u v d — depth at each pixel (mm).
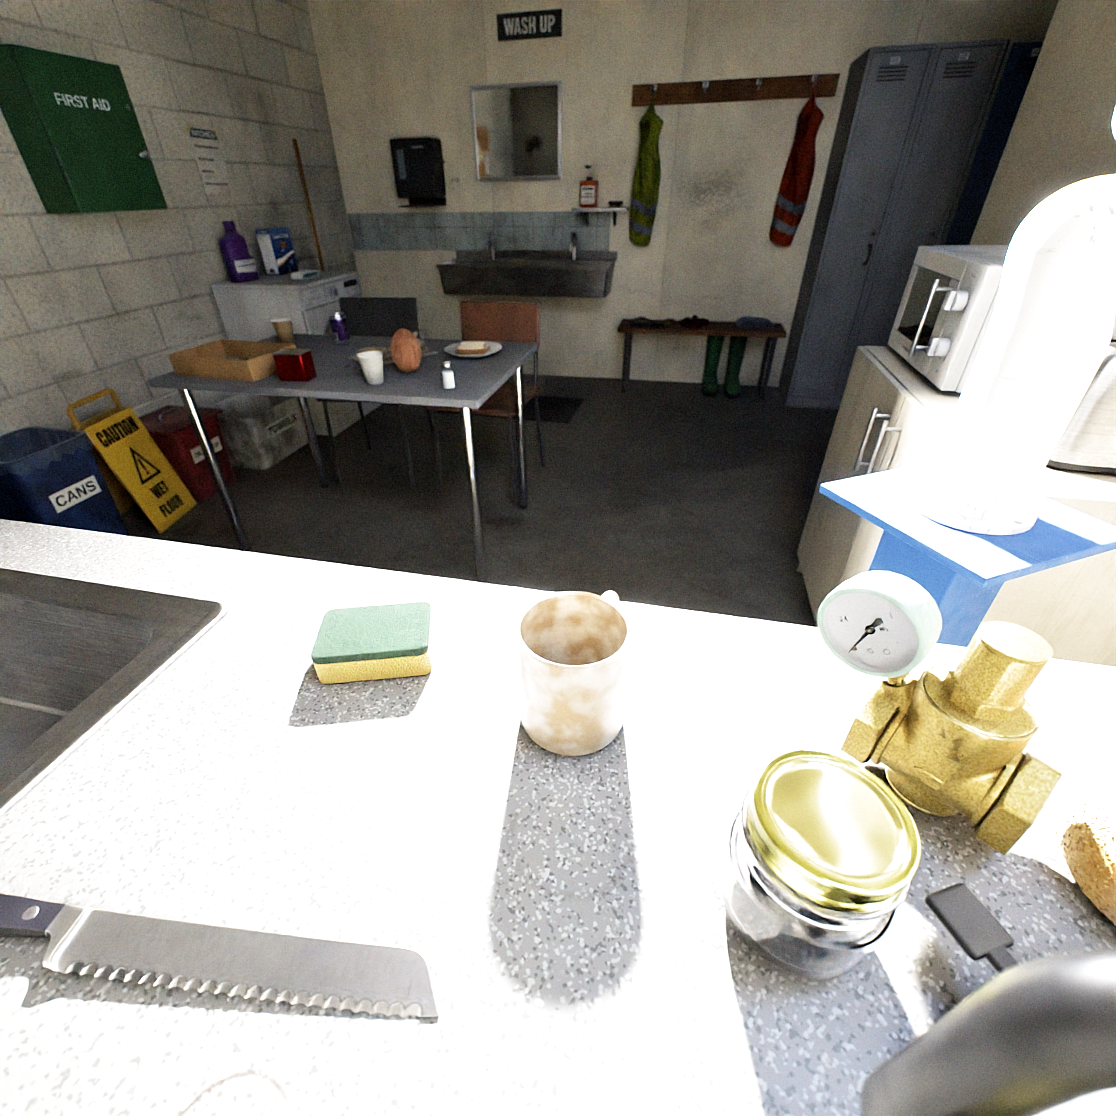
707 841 346
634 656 483
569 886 325
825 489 684
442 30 3390
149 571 604
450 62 3468
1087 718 420
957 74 2677
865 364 1580
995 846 313
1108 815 304
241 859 341
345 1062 261
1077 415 887
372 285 4360
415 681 463
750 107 3256
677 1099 248
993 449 555
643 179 3410
